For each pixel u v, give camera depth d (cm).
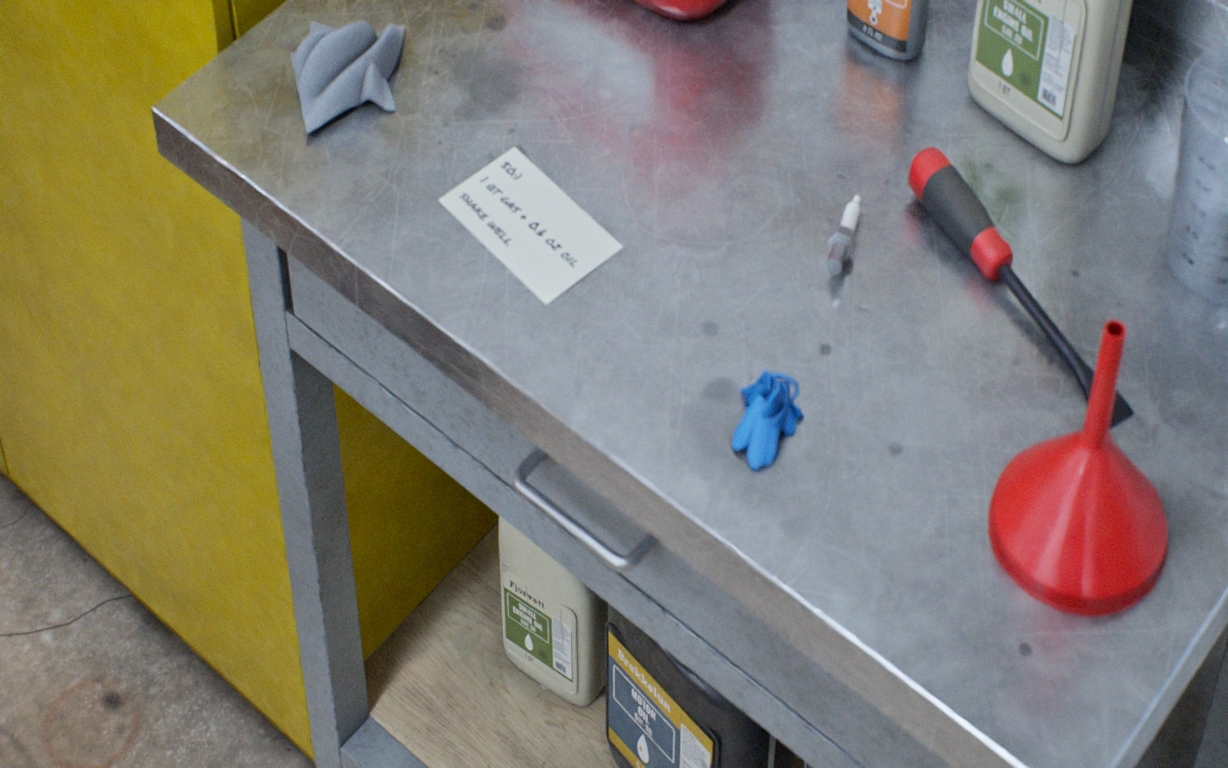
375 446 213.7
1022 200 156.8
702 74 165.5
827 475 140.2
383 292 151.5
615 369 146.0
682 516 138.4
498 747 208.7
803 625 134.7
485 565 222.7
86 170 199.2
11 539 253.9
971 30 169.1
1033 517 133.8
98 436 227.4
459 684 213.3
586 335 148.0
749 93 164.1
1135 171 158.8
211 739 236.5
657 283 151.2
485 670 214.4
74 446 233.5
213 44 172.2
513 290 150.6
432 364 151.5
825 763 149.8
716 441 141.9
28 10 192.1
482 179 157.7
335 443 187.7
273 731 237.2
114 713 238.6
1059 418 143.4
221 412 203.5
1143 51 164.7
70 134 198.0
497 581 221.4
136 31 180.0
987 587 134.5
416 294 150.3
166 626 245.8
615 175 158.2
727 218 155.4
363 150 159.8
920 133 161.3
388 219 155.1
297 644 216.7
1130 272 152.2
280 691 225.5
